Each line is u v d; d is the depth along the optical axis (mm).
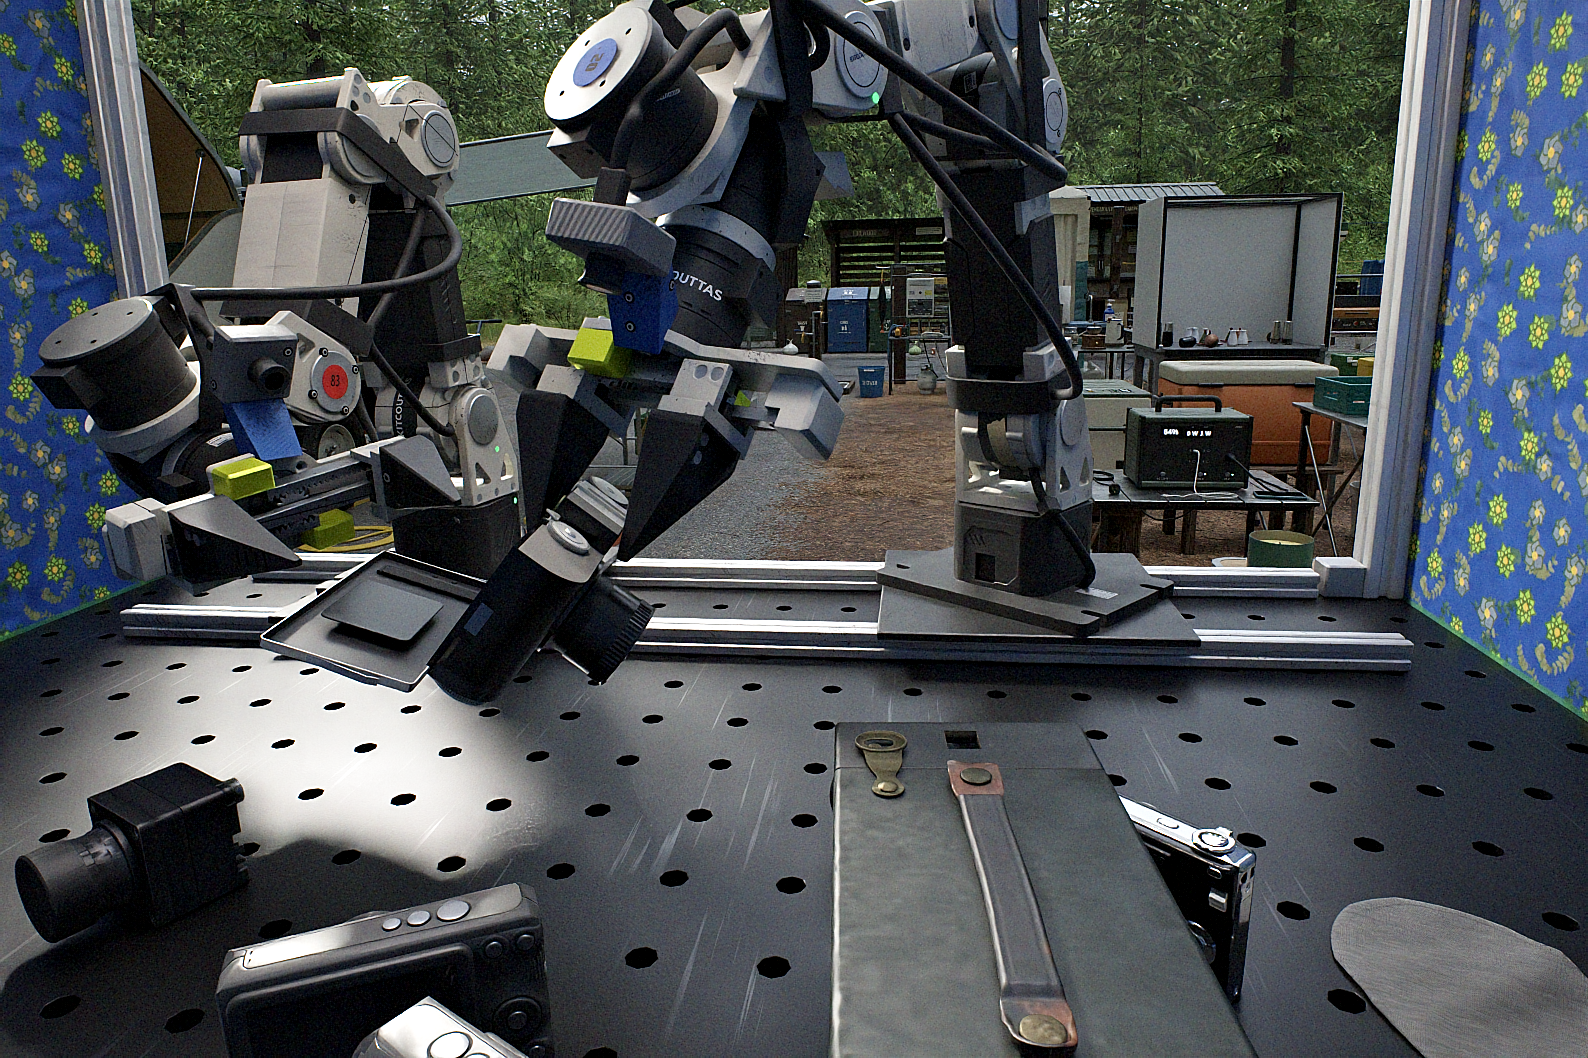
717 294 417
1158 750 530
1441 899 395
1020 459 668
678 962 371
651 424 390
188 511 433
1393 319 723
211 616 726
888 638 645
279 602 820
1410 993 339
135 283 847
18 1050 328
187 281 4483
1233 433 3239
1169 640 622
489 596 335
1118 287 9795
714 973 364
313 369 575
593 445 435
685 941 383
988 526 694
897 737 300
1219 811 467
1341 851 431
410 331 698
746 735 559
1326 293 5271
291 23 18874
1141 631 635
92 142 814
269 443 496
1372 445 759
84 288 809
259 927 395
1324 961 362
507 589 335
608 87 371
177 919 407
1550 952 353
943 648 663
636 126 370
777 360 391
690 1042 331
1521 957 352
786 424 387
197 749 553
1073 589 695
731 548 4464
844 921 217
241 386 489
